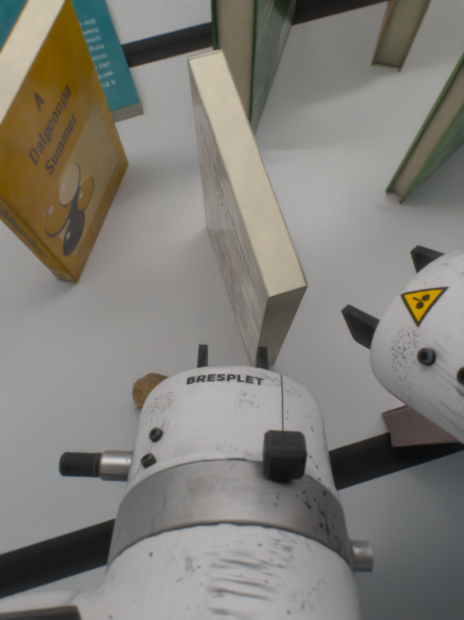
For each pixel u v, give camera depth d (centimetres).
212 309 43.0
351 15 51.1
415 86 48.8
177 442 18.1
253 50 35.6
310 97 48.6
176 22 51.1
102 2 49.7
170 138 47.5
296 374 41.4
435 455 39.6
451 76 32.0
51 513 38.7
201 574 13.2
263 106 47.5
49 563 37.8
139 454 18.8
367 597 37.0
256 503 14.7
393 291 43.3
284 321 27.9
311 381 41.3
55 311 43.0
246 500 14.7
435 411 17.4
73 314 43.0
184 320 42.7
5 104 27.7
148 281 43.7
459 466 39.4
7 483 39.3
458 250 20.0
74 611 12.9
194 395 19.6
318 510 15.5
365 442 39.9
